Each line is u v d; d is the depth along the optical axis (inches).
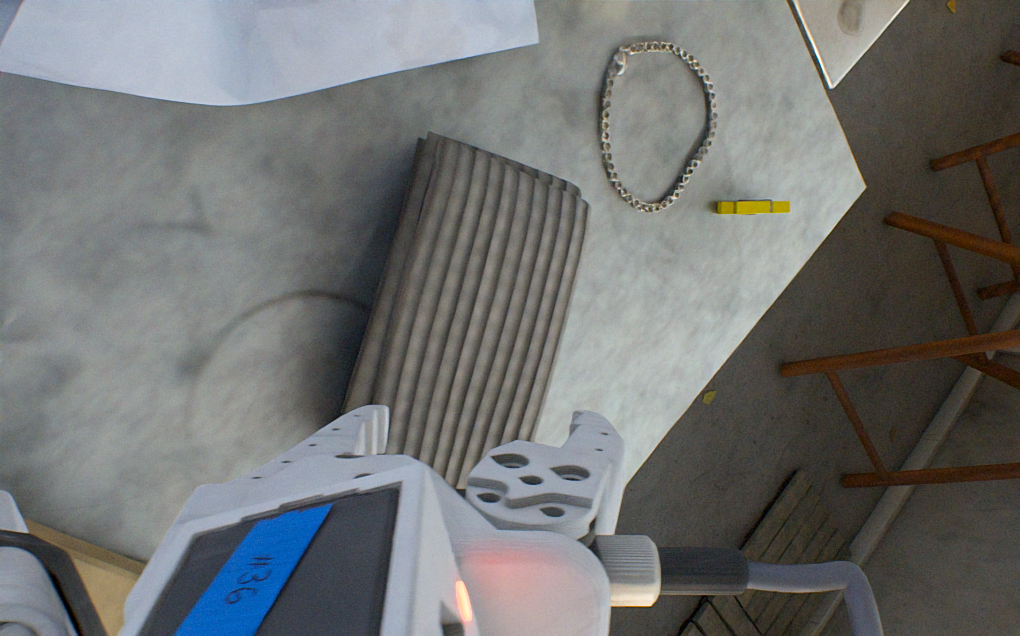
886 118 70.89
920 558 71.14
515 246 10.29
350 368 10.39
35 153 8.27
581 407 12.52
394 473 3.86
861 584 5.33
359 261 10.29
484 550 4.27
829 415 71.29
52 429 8.65
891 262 73.64
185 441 9.40
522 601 4.33
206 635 2.95
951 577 68.29
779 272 14.62
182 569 3.52
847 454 73.35
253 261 9.58
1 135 8.09
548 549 4.29
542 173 10.71
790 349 67.49
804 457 70.08
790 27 14.05
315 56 9.32
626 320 12.82
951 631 64.94
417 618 2.86
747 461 66.18
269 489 5.12
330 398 10.29
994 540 68.50
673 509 62.21
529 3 10.37
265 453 9.92
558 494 4.81
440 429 10.13
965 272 80.61
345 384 10.37
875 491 76.39
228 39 9.02
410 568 3.07
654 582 5.17
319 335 10.11
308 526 3.54
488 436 10.52
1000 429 76.04
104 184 8.65
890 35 69.96
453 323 9.99
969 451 76.20
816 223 15.01
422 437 10.00
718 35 13.16
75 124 8.44
